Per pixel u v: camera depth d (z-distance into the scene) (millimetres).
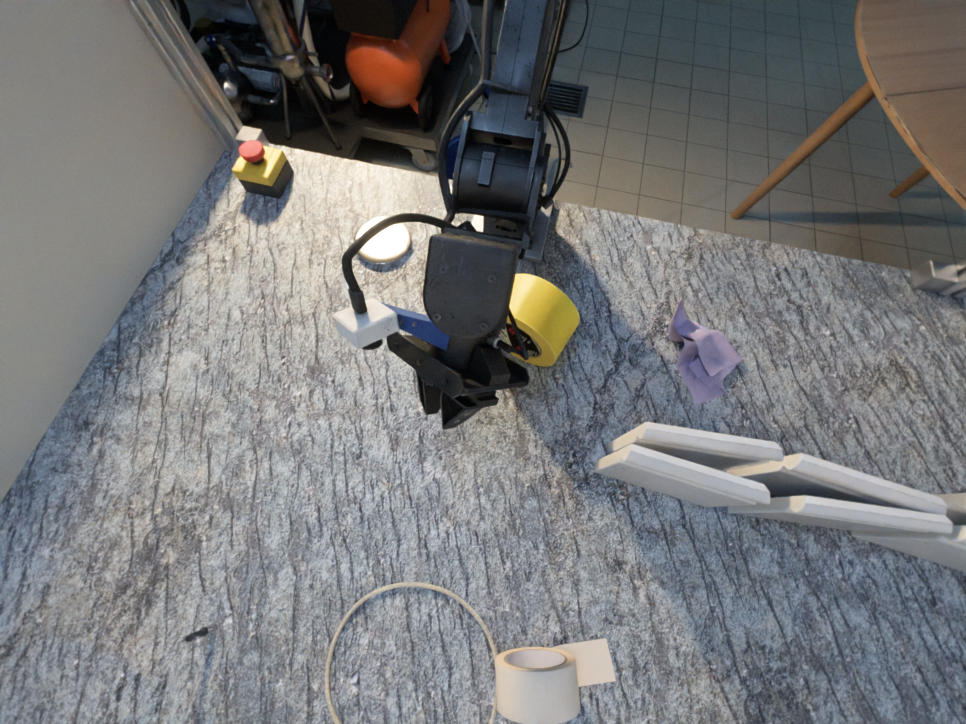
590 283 722
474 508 583
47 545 558
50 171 548
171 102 693
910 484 602
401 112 1679
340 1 1229
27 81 504
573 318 591
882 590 551
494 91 334
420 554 560
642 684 509
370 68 1391
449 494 589
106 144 608
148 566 550
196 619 529
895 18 1075
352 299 308
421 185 800
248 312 693
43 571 547
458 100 1993
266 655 515
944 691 510
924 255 1690
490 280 288
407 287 715
